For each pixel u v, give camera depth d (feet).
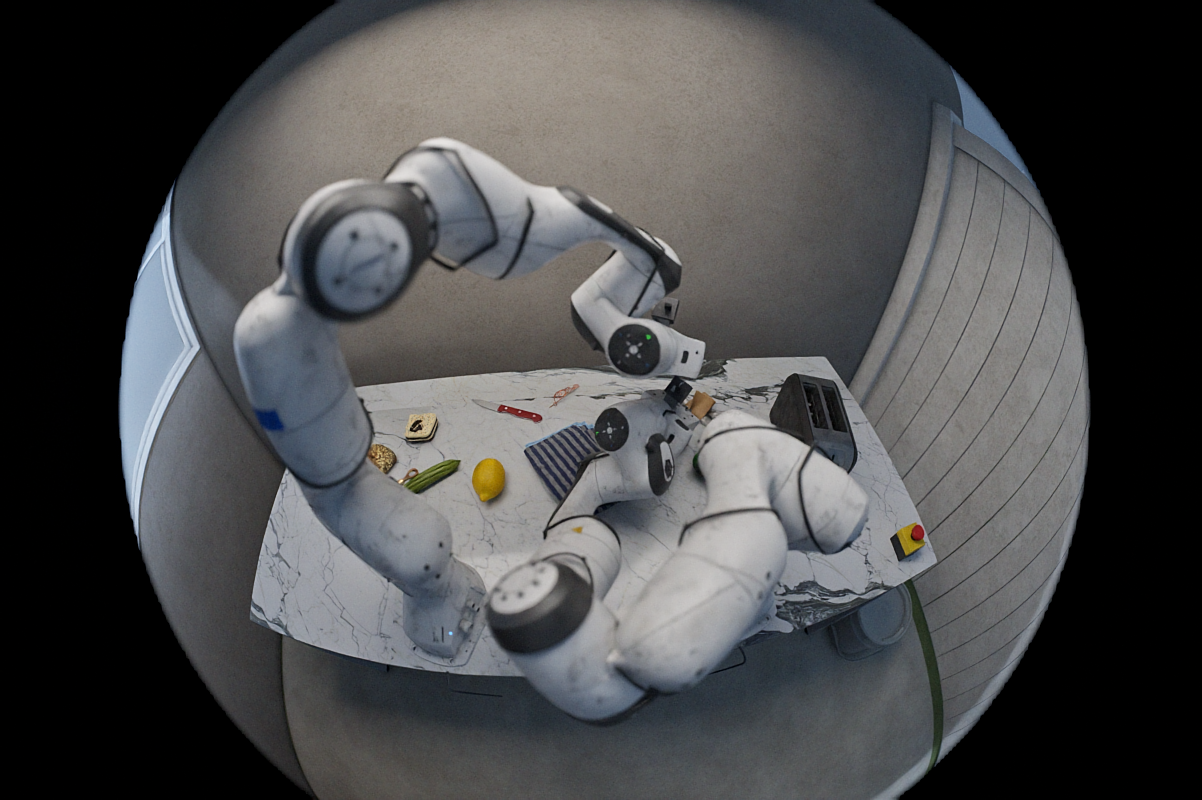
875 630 3.088
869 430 3.098
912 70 1.525
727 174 2.903
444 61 1.766
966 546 2.940
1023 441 2.069
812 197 3.099
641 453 2.057
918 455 4.083
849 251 3.614
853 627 3.239
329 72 1.379
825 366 3.753
